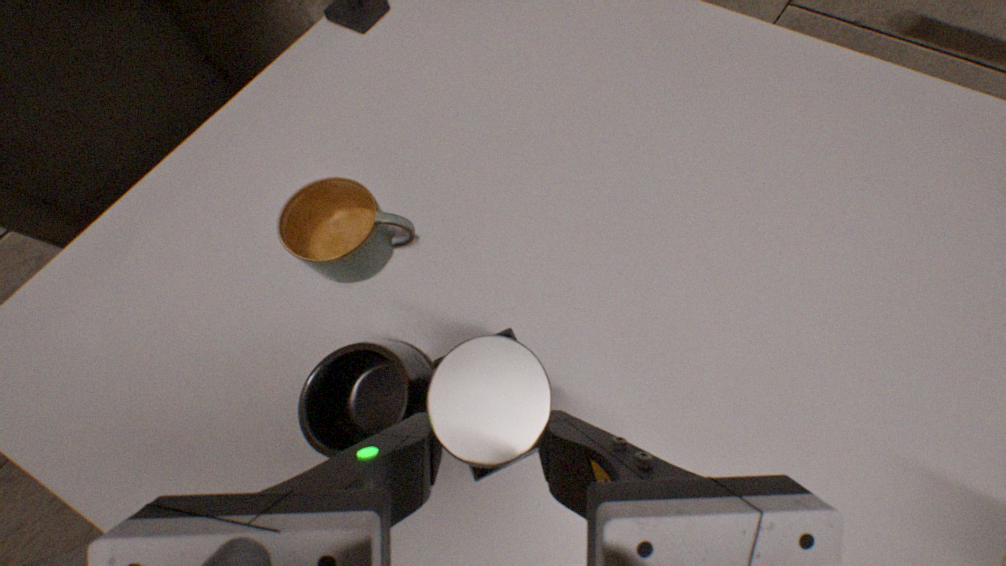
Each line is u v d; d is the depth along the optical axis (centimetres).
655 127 38.0
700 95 39.9
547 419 10.3
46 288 29.7
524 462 25.7
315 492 6.1
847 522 24.7
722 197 34.8
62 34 59.0
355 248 25.9
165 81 74.2
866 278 31.8
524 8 45.0
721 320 30.0
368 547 5.3
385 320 29.4
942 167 36.8
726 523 5.6
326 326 29.1
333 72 40.0
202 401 26.7
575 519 24.4
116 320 28.8
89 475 24.7
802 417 27.2
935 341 29.8
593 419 26.9
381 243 28.6
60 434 25.6
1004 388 28.4
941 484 25.7
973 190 35.8
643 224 33.4
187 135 82.3
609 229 33.1
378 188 34.2
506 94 39.3
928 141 38.2
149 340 28.3
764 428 26.9
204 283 30.2
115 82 67.4
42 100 60.2
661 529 5.6
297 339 28.6
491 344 11.0
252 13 56.4
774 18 58.0
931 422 27.3
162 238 31.7
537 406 10.4
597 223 33.3
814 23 56.2
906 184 35.9
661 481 6.5
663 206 34.2
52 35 58.1
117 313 29.1
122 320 28.9
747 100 39.8
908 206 34.9
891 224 34.0
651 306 30.4
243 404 26.7
